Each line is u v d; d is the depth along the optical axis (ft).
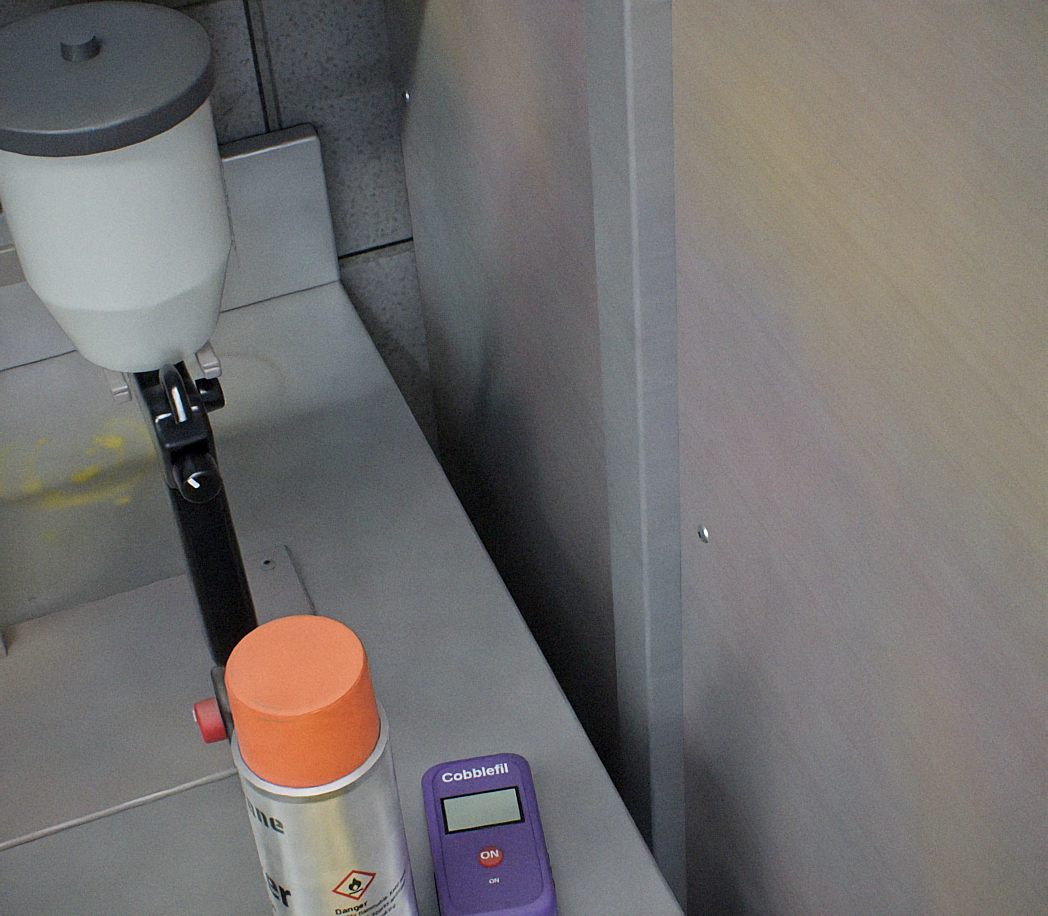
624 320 2.985
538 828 3.161
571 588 4.084
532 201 3.526
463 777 3.251
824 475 2.571
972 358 2.080
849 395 2.418
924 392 2.214
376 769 2.599
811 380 2.521
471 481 4.744
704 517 3.102
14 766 3.421
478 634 3.622
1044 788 2.211
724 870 3.582
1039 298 1.910
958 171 1.992
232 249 4.344
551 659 4.461
